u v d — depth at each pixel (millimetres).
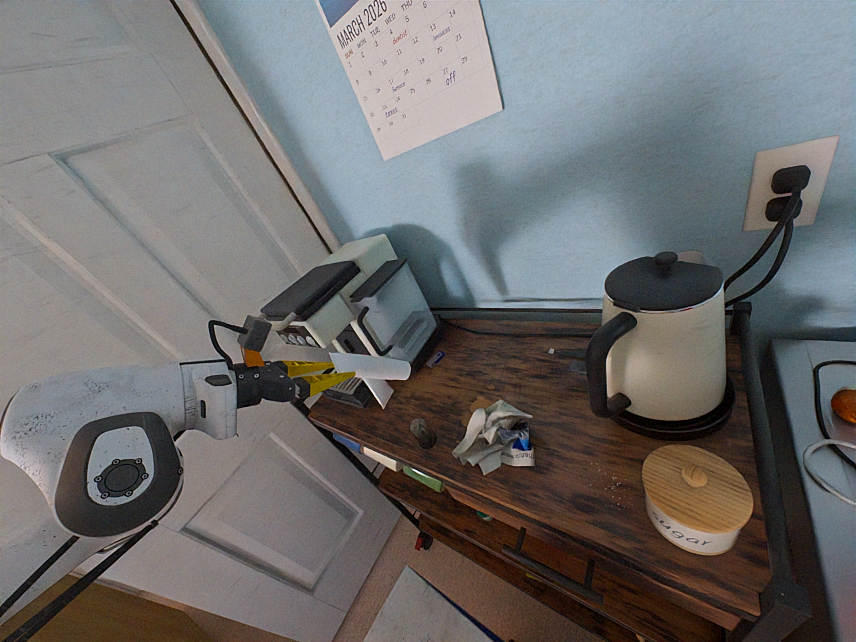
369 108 620
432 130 584
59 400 287
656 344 361
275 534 923
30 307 550
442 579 1125
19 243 541
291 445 949
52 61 562
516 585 923
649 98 414
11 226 536
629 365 402
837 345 451
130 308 653
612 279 399
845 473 346
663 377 381
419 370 759
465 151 587
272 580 918
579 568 650
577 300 680
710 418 414
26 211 541
